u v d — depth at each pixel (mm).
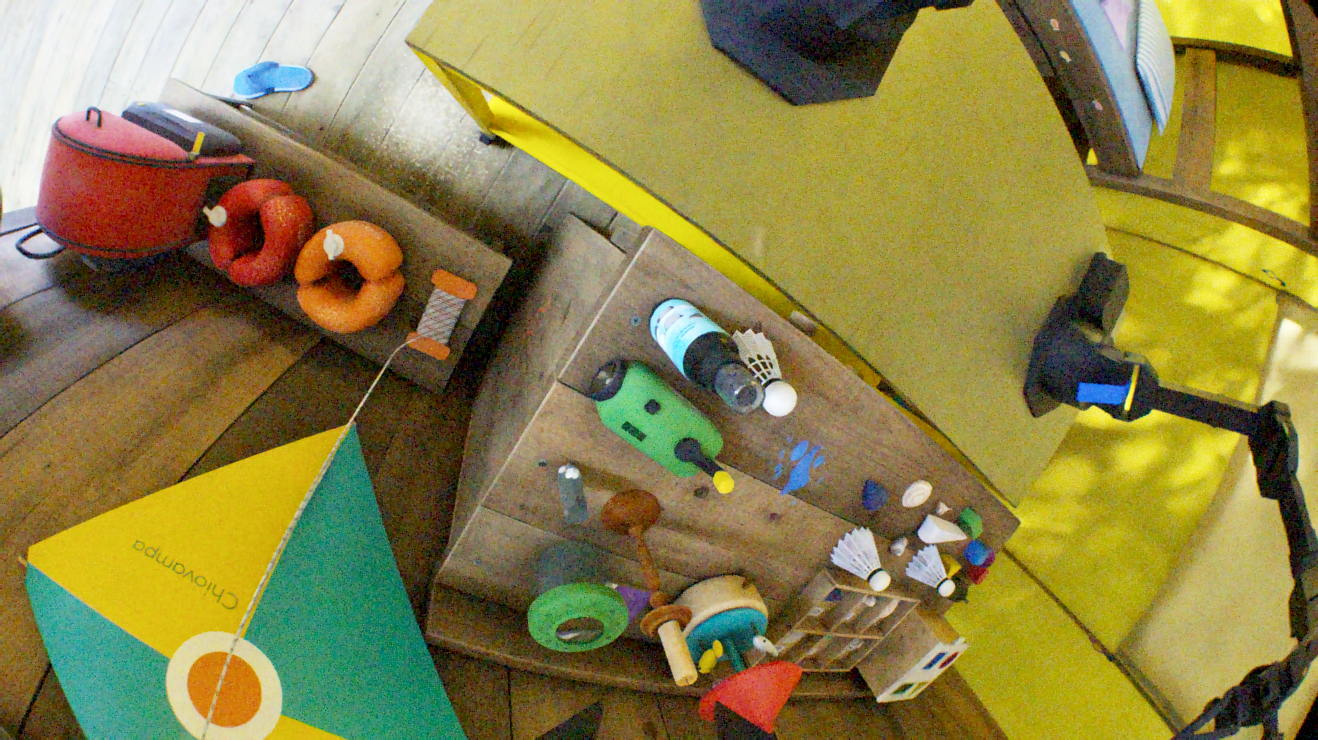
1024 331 490
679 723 447
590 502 431
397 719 268
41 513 174
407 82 864
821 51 293
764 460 451
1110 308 455
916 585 633
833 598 549
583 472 417
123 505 259
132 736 111
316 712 227
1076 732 515
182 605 216
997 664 854
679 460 384
